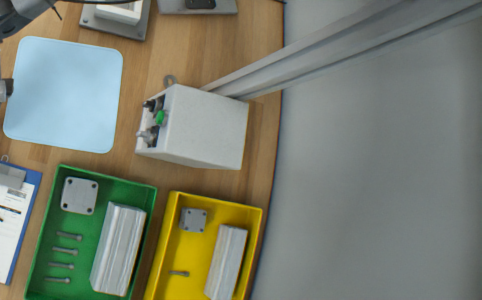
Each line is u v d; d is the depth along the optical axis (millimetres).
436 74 285
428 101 293
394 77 360
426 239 246
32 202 605
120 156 625
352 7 472
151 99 552
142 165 620
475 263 173
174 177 612
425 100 298
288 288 459
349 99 450
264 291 517
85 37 686
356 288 324
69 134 636
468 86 234
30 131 639
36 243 588
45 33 690
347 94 457
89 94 654
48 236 587
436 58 288
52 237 586
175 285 555
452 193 229
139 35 668
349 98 451
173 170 616
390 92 364
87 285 562
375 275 302
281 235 532
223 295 507
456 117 246
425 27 178
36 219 600
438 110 275
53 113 647
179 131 467
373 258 316
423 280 229
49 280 560
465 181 216
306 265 440
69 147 630
